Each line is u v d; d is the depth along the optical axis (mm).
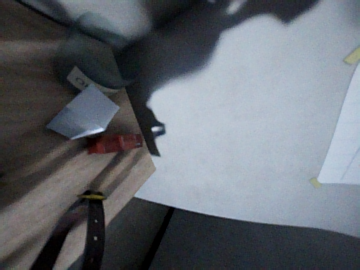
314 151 189
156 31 214
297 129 189
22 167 92
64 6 117
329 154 178
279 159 225
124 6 142
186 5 168
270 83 179
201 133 276
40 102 109
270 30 148
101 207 115
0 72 85
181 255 1031
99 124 87
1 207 79
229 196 330
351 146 158
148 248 1125
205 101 239
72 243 117
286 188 245
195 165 330
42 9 113
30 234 90
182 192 415
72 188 131
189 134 292
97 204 114
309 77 151
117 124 212
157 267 959
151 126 333
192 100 250
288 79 165
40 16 110
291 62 154
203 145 289
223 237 1104
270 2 133
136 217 1050
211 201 373
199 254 1004
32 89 103
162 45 222
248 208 321
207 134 271
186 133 294
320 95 153
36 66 106
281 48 152
